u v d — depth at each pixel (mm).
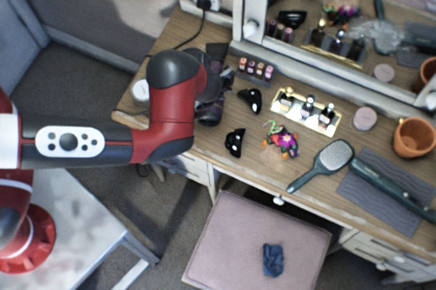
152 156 853
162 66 855
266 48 1474
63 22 2214
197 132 1438
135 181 2185
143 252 1751
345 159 1380
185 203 2145
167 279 2034
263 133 1433
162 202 2149
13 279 1353
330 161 1378
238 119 1450
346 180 1374
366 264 2038
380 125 1433
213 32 1556
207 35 1553
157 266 2054
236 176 1501
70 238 1389
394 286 2005
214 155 1412
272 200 2141
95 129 808
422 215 1320
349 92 1417
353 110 1452
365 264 2038
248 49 1474
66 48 2434
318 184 1375
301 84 1486
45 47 2441
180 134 870
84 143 789
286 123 1442
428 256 1301
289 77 1490
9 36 2177
